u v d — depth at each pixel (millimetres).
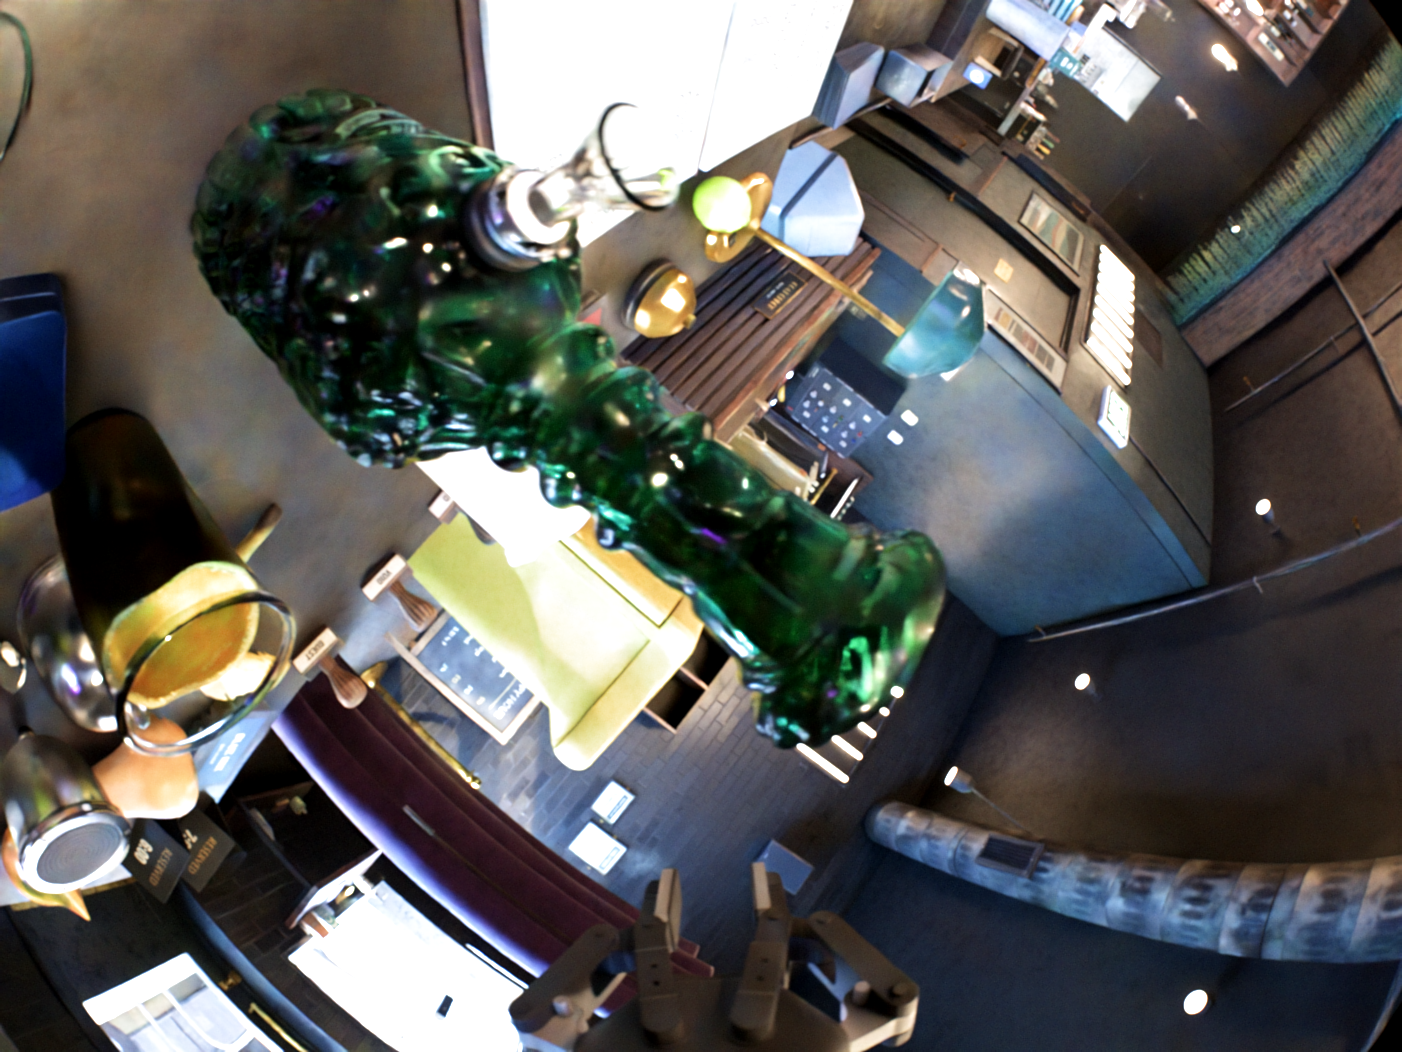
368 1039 1155
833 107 640
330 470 292
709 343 1809
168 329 134
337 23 104
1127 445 2091
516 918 1163
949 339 407
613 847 2914
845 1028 104
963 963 1816
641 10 196
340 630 426
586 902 1359
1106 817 1750
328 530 327
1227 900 689
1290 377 1687
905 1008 102
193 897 1074
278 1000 1015
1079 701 2510
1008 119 3851
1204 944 687
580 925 1240
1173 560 2082
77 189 61
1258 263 1874
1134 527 2179
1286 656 1186
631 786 3070
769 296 1931
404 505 404
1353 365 1072
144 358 130
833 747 3331
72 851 92
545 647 1720
